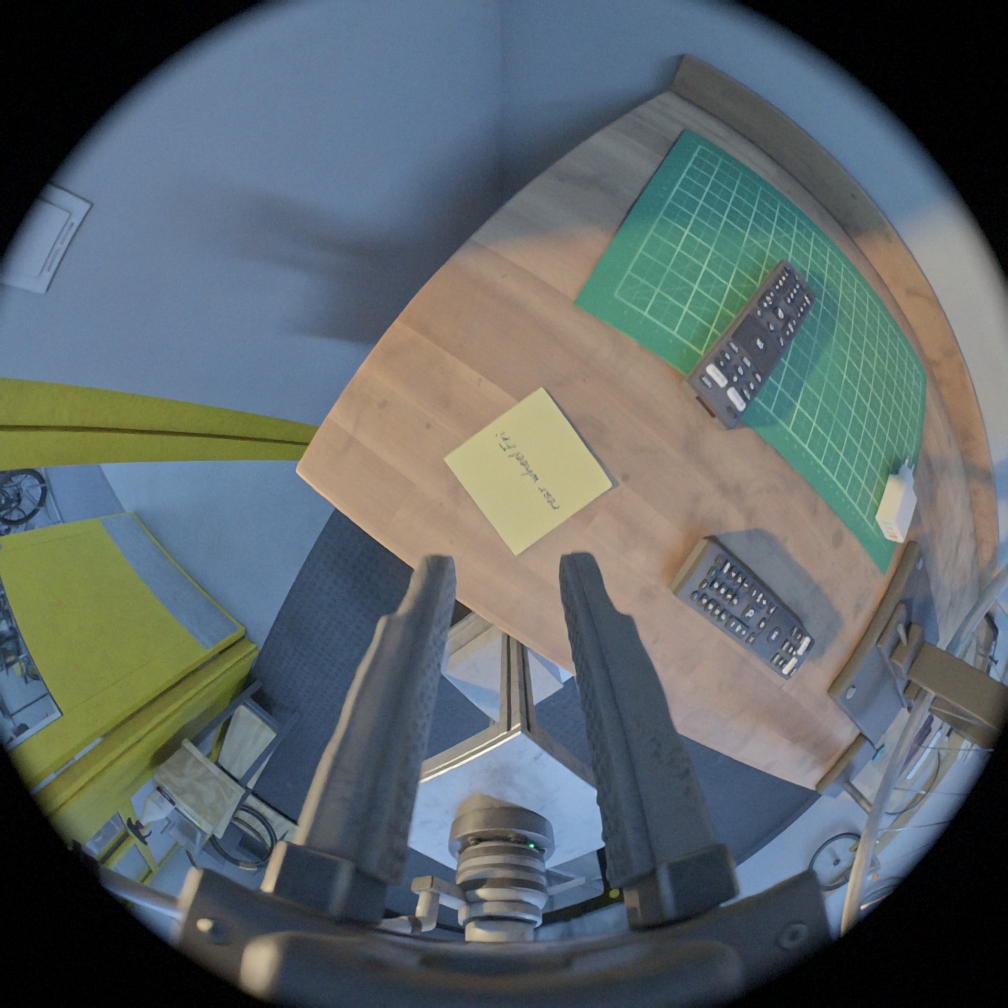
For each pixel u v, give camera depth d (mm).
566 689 1200
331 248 386
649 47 129
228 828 1376
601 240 212
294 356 492
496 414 227
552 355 222
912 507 193
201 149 115
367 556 1163
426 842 432
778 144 160
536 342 221
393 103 230
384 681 65
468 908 247
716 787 1268
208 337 305
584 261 214
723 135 187
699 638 240
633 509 231
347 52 116
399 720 57
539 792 411
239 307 320
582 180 205
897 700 229
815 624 238
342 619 1190
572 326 220
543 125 366
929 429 212
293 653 1213
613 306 215
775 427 219
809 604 236
